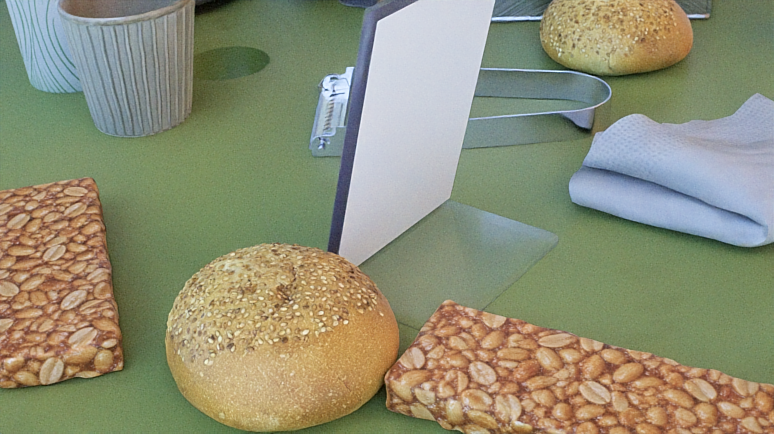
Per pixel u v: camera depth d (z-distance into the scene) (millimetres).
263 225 465
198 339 355
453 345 366
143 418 366
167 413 368
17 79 604
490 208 468
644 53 557
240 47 631
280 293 361
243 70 637
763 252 431
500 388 348
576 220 457
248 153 518
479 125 507
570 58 566
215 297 362
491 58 596
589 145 510
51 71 578
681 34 566
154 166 512
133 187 496
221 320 354
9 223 446
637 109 539
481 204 471
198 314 360
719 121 503
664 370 349
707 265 426
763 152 451
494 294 417
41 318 390
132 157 520
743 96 547
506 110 544
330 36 631
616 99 549
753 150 453
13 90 592
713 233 431
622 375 349
